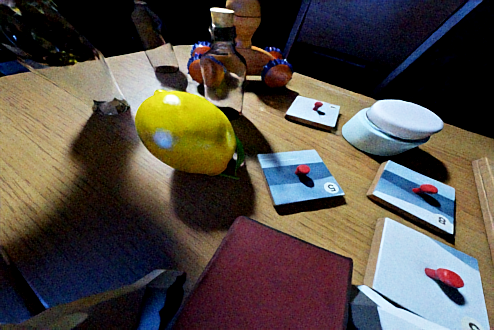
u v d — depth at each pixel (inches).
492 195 5.26
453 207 4.82
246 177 5.16
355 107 8.69
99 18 36.36
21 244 3.50
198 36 52.58
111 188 4.50
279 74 7.85
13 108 6.13
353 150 6.48
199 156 3.52
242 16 6.20
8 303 2.93
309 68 82.37
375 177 5.58
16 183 4.33
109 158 5.12
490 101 77.09
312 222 4.44
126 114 6.53
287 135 6.67
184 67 9.77
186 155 3.43
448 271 3.31
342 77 78.44
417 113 5.49
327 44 17.97
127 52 44.73
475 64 68.96
